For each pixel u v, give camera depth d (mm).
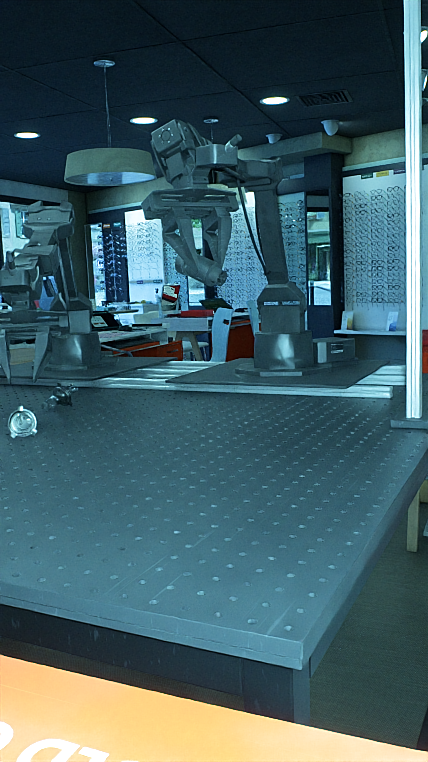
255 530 609
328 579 503
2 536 618
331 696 1704
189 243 959
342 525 612
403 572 2405
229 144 904
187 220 954
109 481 780
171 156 1002
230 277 8496
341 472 778
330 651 1914
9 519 663
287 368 1413
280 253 1387
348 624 2060
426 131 6550
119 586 506
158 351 4514
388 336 7159
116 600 483
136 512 670
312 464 816
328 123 6291
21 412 1040
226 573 521
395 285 6764
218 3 3508
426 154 6537
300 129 6630
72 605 494
